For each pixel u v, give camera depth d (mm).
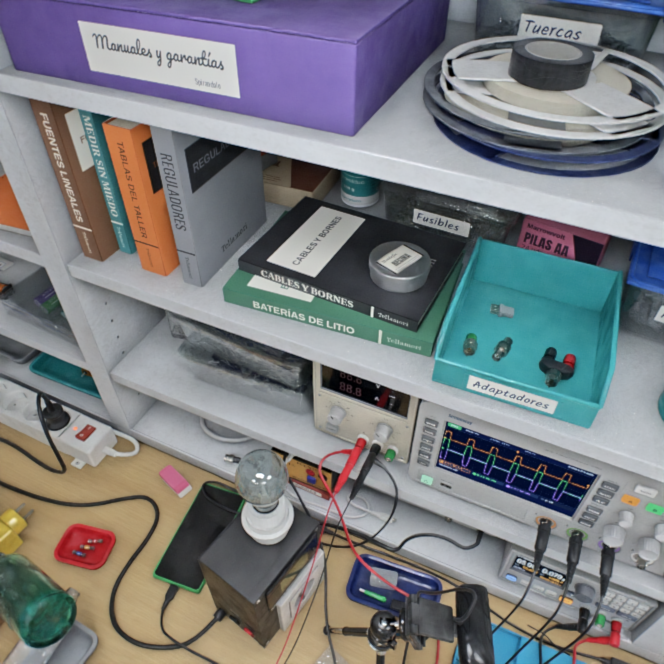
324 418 721
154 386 800
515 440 567
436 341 597
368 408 668
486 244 629
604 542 588
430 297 593
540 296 646
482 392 539
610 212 367
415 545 780
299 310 603
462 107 417
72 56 490
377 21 415
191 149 559
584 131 401
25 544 794
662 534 546
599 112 408
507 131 391
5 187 787
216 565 631
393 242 624
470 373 530
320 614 734
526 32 516
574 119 378
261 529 617
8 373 992
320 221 691
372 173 424
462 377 538
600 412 533
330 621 728
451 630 573
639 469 502
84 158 611
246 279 634
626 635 697
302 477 817
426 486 693
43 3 466
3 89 533
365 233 674
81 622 721
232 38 419
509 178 392
